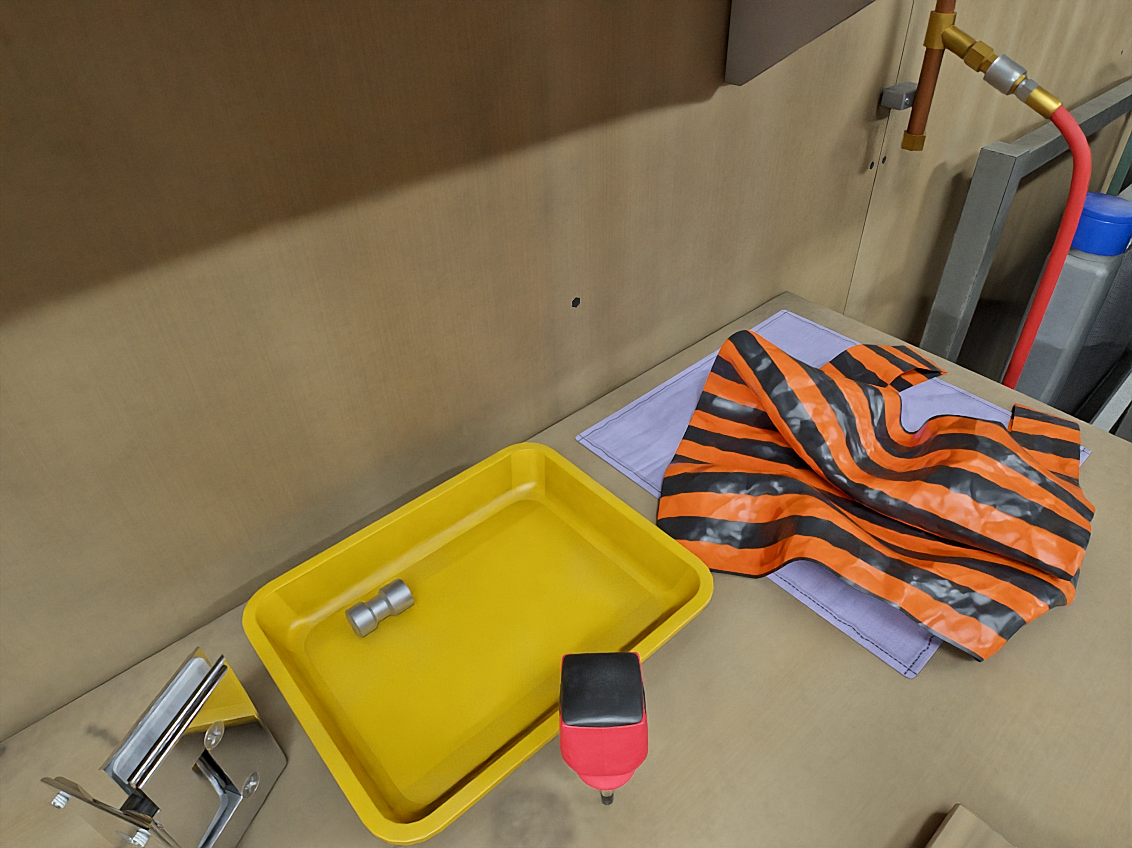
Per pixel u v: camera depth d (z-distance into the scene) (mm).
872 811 313
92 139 264
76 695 369
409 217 376
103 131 265
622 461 499
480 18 349
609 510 429
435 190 379
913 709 350
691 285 580
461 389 460
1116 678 357
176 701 275
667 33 436
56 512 319
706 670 372
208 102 285
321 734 318
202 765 281
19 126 246
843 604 400
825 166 635
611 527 431
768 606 402
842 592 407
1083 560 418
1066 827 302
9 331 274
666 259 541
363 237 363
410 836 283
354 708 357
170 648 389
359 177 346
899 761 330
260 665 380
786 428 473
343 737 339
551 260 461
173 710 274
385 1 314
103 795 324
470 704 358
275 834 311
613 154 454
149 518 353
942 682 361
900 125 696
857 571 378
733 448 502
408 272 391
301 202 332
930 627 363
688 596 390
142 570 364
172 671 377
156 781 251
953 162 829
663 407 545
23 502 307
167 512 359
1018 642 377
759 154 559
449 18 338
